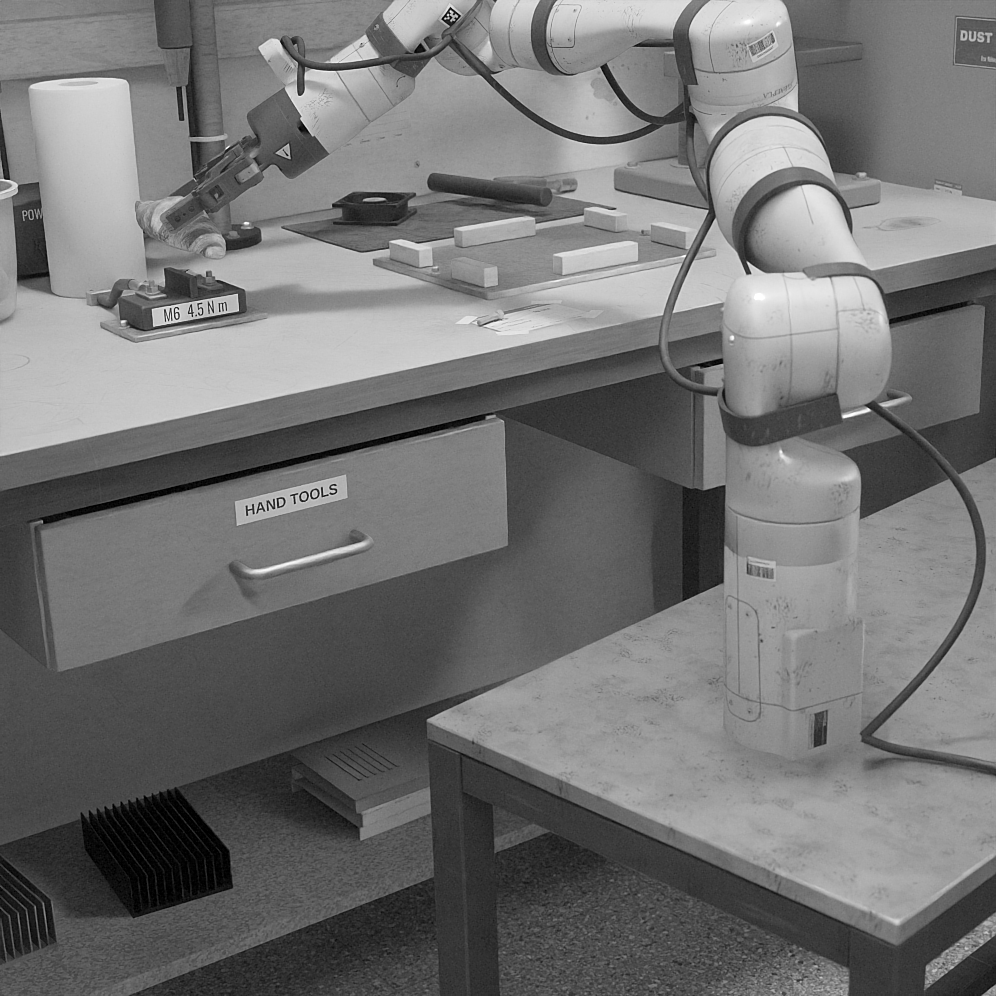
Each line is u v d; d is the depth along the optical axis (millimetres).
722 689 1406
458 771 1363
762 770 1284
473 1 1720
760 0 1542
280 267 2026
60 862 2222
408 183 2392
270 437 1620
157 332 1749
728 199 1376
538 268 1948
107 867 2163
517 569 2681
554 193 2392
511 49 1686
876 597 1564
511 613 2696
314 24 2210
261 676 2472
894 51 2379
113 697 2350
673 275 1935
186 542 1579
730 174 1382
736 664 1306
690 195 2274
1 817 2302
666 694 1401
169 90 2170
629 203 2313
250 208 2271
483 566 2643
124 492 1552
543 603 2726
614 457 2026
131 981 1992
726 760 1299
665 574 2855
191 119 2097
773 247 1345
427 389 1647
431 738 1375
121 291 1840
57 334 1777
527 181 2309
